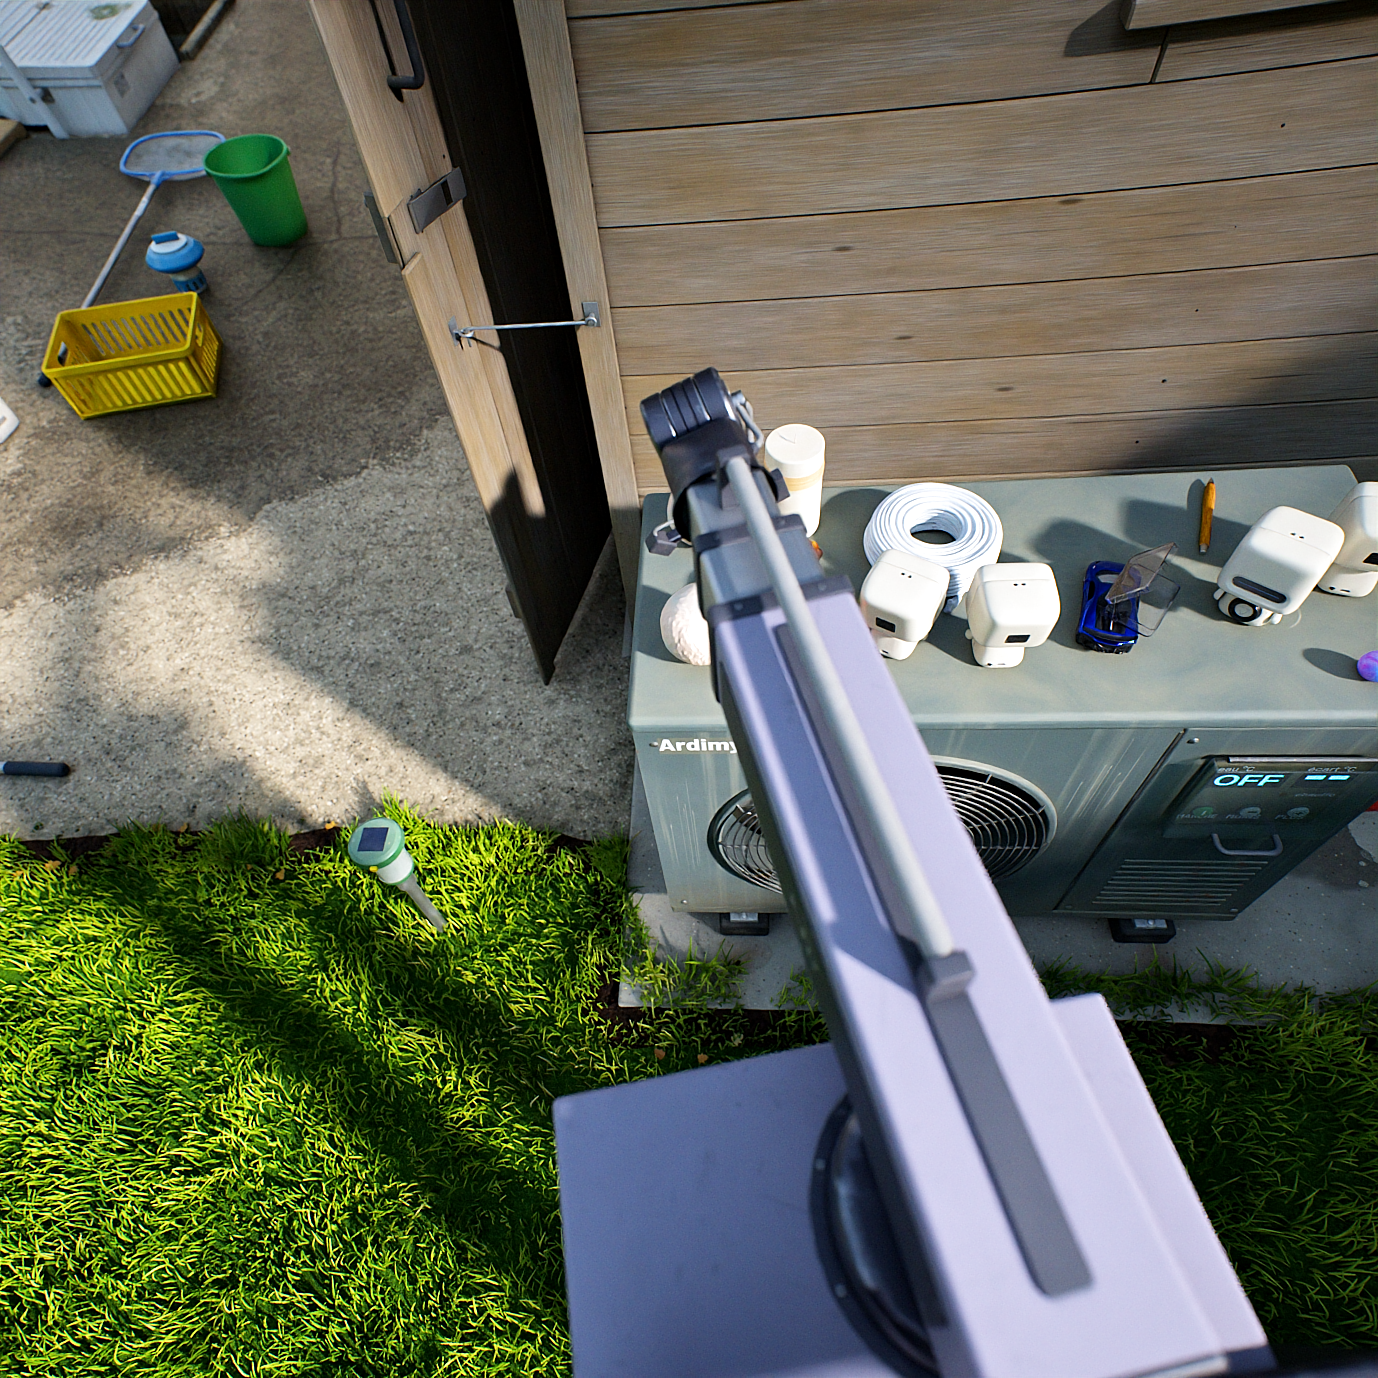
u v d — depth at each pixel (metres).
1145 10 1.034
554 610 2.002
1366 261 1.292
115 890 1.832
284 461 2.578
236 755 2.009
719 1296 0.500
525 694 2.043
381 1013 1.635
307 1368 1.377
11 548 2.449
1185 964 1.590
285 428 2.663
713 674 0.618
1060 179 1.207
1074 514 1.247
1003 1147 0.390
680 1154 0.540
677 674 1.145
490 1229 1.454
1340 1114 1.449
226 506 2.486
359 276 3.106
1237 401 1.479
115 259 3.201
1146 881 1.443
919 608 1.016
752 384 1.477
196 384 2.727
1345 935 1.601
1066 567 1.195
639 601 1.222
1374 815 1.717
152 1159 1.534
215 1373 1.385
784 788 0.499
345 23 1.038
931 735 1.115
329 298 3.042
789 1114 0.548
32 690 2.161
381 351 2.849
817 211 1.247
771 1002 1.603
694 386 0.724
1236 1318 0.482
